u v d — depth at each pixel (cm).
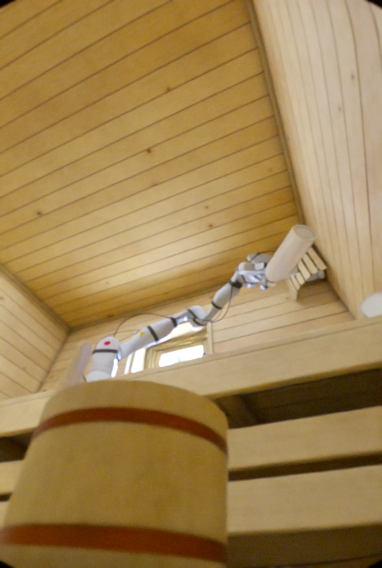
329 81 68.6
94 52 113.1
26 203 155.3
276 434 51.5
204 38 109.7
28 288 195.3
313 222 138.3
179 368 69.7
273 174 143.6
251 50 112.4
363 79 54.6
